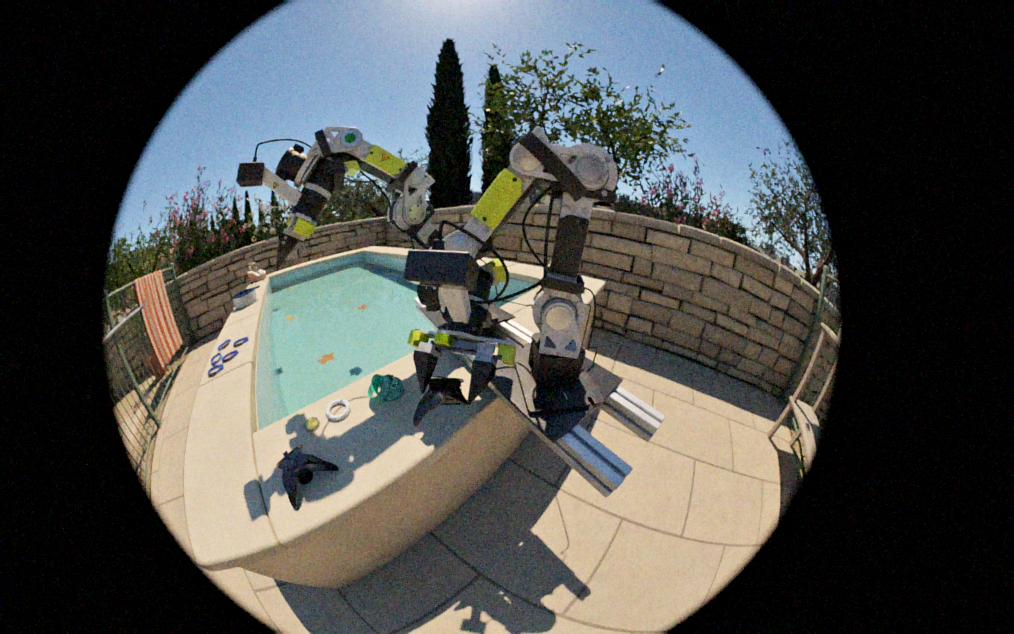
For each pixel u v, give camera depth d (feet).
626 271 4.559
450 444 1.062
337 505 0.625
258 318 2.507
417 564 1.217
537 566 1.165
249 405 1.036
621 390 1.069
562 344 0.997
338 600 0.570
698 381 3.063
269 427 0.914
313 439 0.925
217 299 5.345
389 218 1.351
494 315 1.907
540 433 0.986
